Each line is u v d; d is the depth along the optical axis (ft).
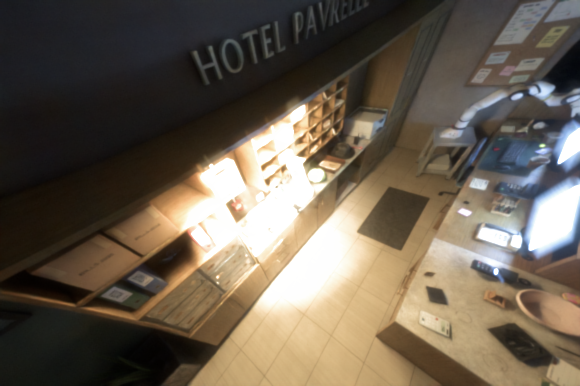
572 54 17.970
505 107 10.041
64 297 3.150
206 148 3.673
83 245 2.847
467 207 7.104
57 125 3.230
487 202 7.163
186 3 3.726
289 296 8.075
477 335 4.908
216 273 5.331
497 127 10.598
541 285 5.477
